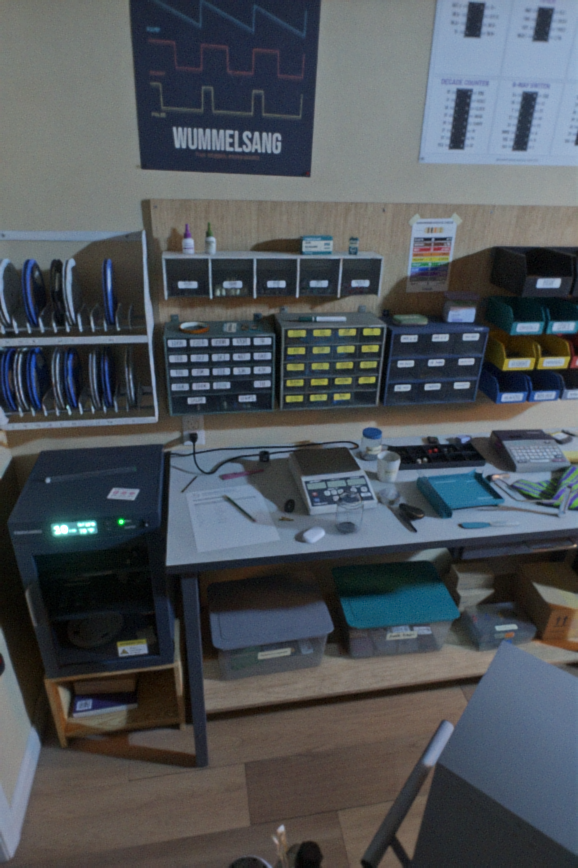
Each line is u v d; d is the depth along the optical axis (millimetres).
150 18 1294
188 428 1803
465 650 1976
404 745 1866
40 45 1282
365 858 909
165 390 1729
